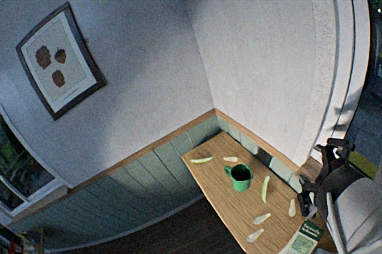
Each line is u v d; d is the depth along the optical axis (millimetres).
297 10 163
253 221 399
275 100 368
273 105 386
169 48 560
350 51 127
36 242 342
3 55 164
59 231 689
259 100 438
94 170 650
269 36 268
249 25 299
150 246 974
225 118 753
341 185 77
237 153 684
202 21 462
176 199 1106
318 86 212
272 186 483
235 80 505
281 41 247
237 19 320
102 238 987
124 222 980
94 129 564
